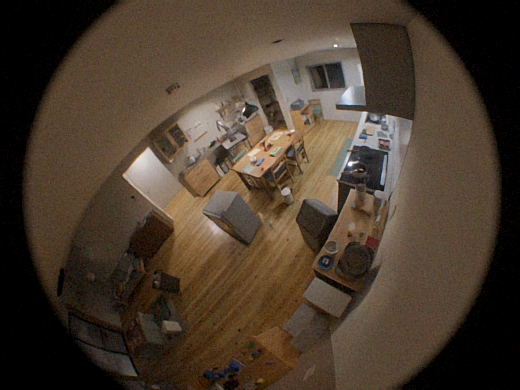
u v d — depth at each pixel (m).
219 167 3.942
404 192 0.604
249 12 0.185
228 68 1.149
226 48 0.478
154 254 3.081
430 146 0.272
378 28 0.211
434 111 0.192
